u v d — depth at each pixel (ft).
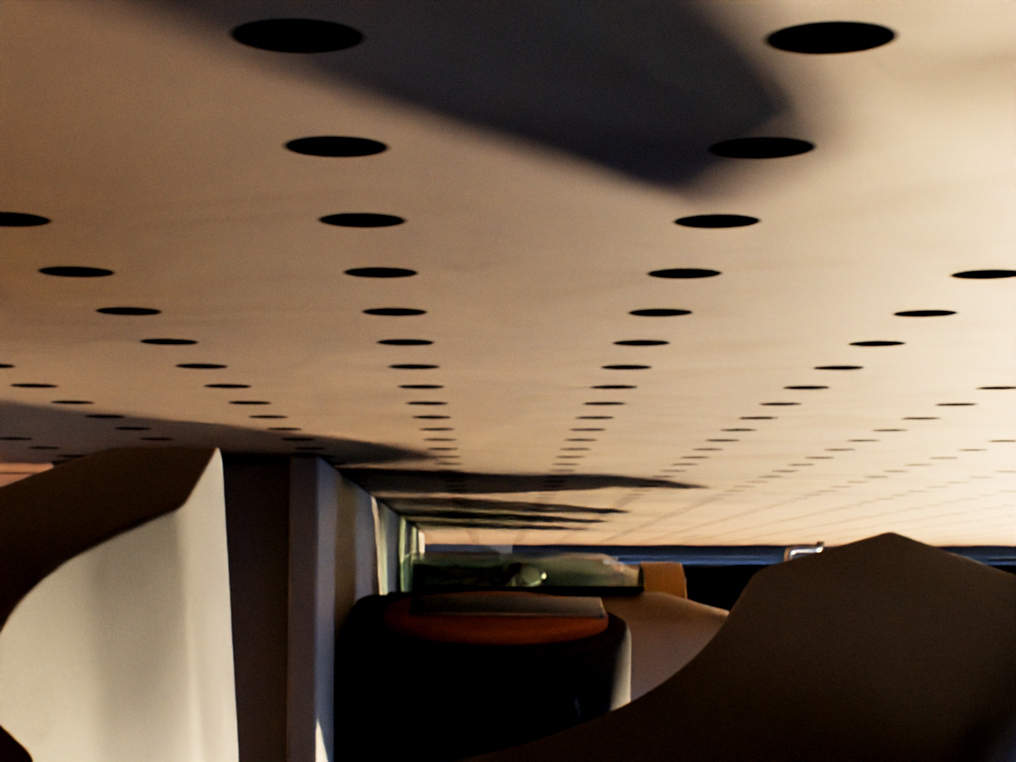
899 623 0.579
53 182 0.449
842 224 0.499
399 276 0.584
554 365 0.821
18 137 0.403
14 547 0.596
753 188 0.454
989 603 0.609
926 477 1.665
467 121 0.389
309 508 1.373
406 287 0.606
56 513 0.631
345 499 1.621
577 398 0.966
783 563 0.617
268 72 0.352
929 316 0.669
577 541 4.139
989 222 0.496
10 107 0.378
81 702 0.608
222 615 0.737
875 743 0.499
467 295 0.623
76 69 0.350
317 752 1.364
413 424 1.124
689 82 0.358
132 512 0.633
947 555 0.649
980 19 0.318
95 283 0.599
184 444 1.289
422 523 2.942
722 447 1.307
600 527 3.129
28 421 1.109
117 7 0.312
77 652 0.601
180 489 0.662
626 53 0.339
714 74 0.353
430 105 0.376
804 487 1.839
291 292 0.617
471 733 1.508
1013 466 1.509
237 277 0.587
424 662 1.503
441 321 0.684
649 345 0.752
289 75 0.354
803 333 0.715
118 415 1.068
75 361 0.809
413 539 3.042
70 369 0.840
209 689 0.703
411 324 0.692
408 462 1.474
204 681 0.691
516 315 0.669
